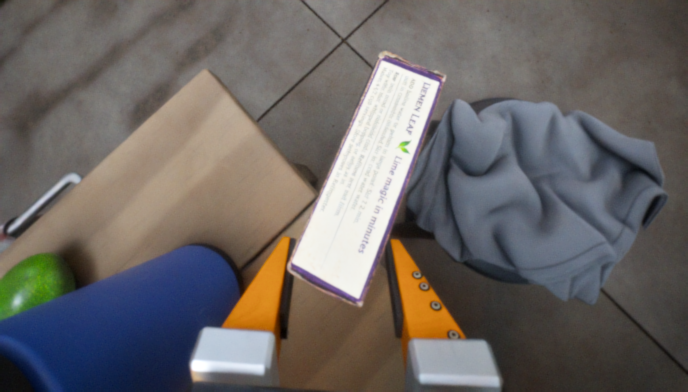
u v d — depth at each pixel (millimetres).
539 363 824
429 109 140
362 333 271
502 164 502
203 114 338
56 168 1120
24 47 1267
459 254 508
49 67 1230
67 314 147
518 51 1044
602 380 798
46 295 263
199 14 1212
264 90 1108
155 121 342
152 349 163
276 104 1096
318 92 1085
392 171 132
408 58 1080
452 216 520
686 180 892
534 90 1007
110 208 324
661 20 1015
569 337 831
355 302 115
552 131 508
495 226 487
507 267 489
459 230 496
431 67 1064
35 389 115
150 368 156
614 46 1012
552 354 826
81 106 1171
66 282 278
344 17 1144
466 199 491
